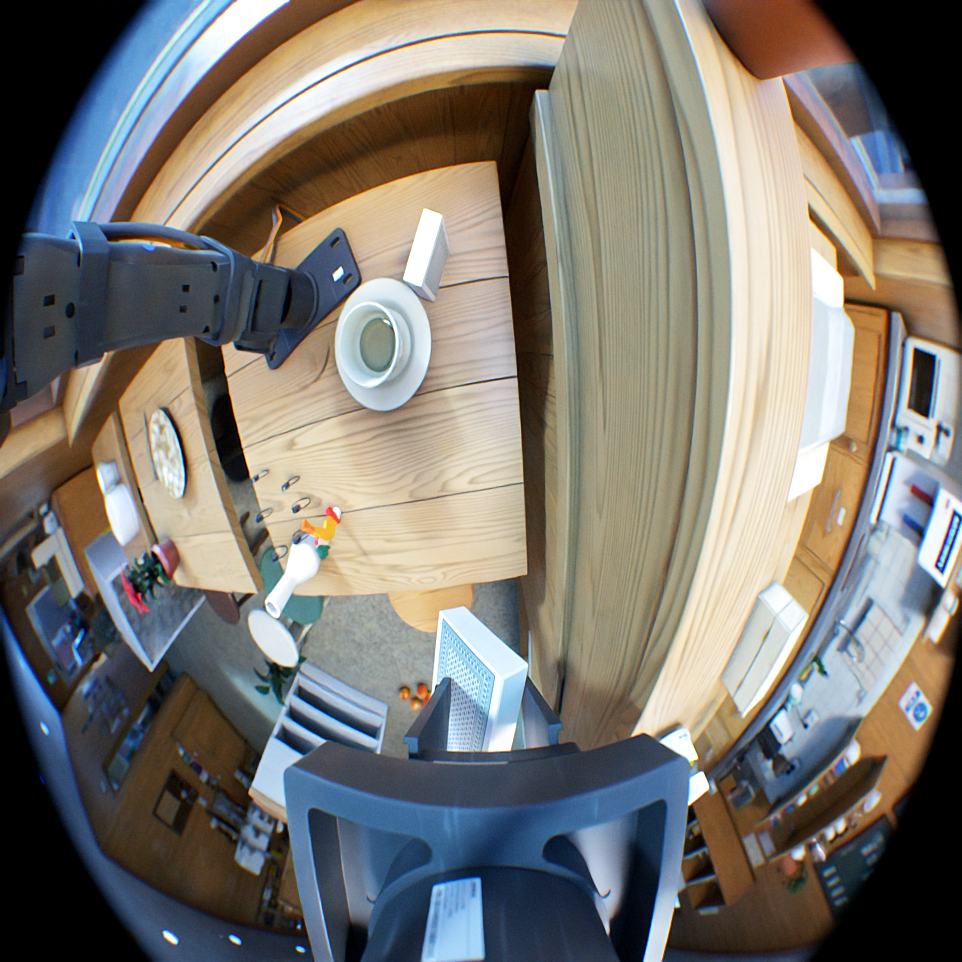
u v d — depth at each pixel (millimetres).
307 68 97
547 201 179
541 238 280
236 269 123
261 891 1381
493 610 1404
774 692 735
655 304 100
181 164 91
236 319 144
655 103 53
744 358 53
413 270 210
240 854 972
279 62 84
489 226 271
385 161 257
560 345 219
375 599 1362
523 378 548
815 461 215
